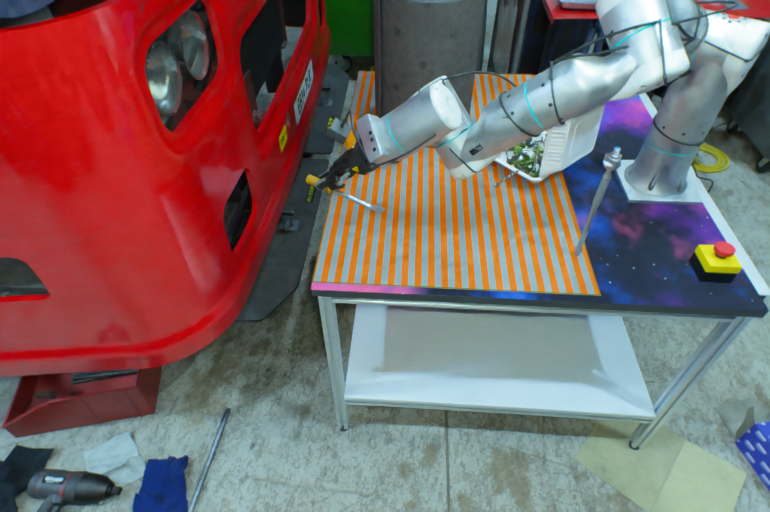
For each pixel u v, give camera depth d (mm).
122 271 1128
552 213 1324
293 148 1951
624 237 1259
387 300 1177
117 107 929
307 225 1906
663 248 1231
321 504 1510
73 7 2274
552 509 1501
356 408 1725
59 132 889
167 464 1562
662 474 1572
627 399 1500
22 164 907
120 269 1122
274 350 1893
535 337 1655
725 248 1118
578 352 1615
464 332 1669
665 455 1613
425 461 1598
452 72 1450
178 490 1522
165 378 1812
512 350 1620
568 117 956
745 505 1516
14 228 1010
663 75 839
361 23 3191
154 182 1058
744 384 1795
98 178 972
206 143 1208
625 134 1591
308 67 2185
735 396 1762
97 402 1612
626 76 875
